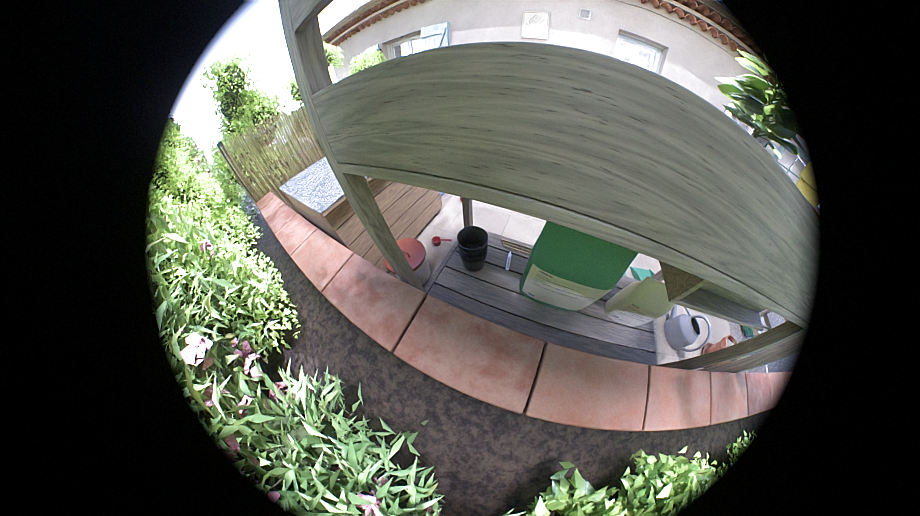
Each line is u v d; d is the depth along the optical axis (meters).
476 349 0.349
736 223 0.062
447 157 0.152
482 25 1.641
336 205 0.520
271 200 0.788
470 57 0.082
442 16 1.600
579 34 1.332
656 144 0.074
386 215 0.842
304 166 1.167
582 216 0.142
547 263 0.533
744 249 0.064
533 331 0.637
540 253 0.535
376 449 0.247
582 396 0.265
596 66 0.061
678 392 0.207
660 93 0.053
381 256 0.891
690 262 0.110
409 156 0.167
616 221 0.128
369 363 0.653
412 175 0.187
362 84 0.114
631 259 0.432
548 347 0.349
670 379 0.239
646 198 0.102
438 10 1.513
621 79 0.060
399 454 0.385
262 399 0.142
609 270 0.465
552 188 0.135
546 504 0.153
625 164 0.094
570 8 1.070
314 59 0.109
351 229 0.654
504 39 1.754
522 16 1.385
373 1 1.172
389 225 0.887
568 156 0.111
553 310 0.694
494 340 0.363
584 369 0.306
